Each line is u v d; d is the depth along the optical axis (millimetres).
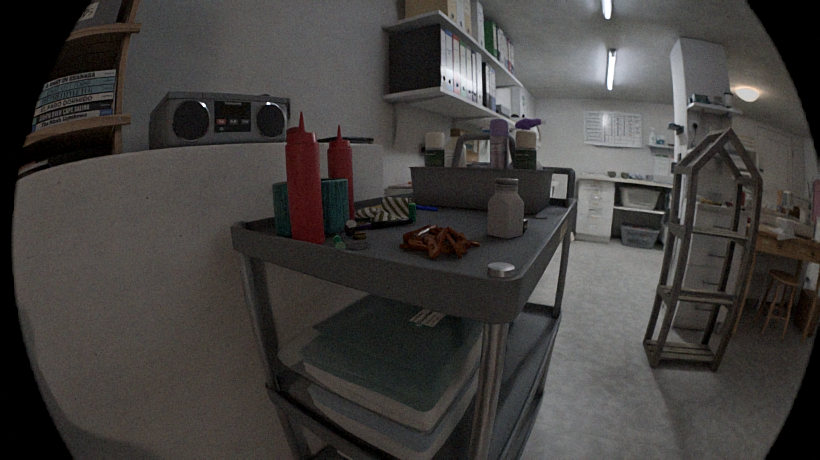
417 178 862
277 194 495
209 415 509
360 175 854
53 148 300
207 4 621
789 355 892
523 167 734
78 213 284
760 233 1144
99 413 293
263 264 623
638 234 3554
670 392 1073
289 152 418
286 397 600
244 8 731
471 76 1518
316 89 1073
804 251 903
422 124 1739
